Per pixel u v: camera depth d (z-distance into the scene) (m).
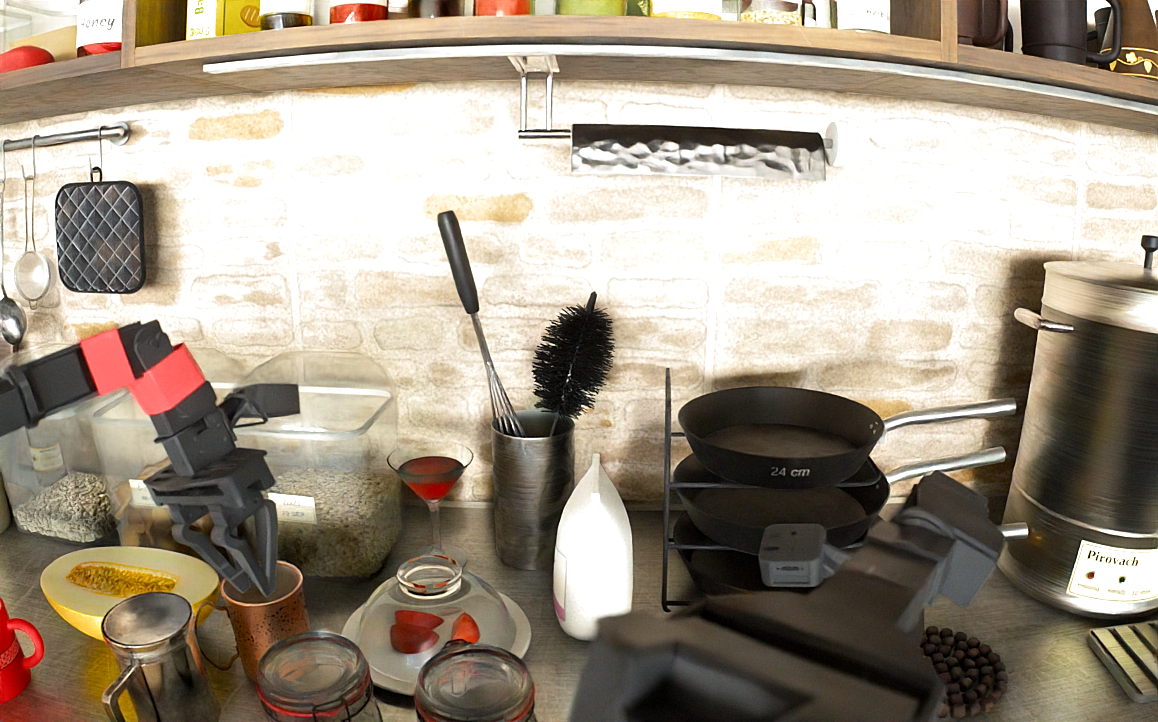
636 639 0.182
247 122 0.912
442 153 0.928
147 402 0.461
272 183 0.933
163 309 0.979
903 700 0.191
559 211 0.943
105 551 0.699
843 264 0.963
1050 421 0.729
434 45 0.626
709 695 0.179
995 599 0.756
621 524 0.703
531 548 0.857
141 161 0.926
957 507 0.392
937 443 1.026
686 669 0.185
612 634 0.185
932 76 0.635
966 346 0.991
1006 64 0.592
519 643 0.699
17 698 0.516
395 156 0.926
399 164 0.928
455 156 0.928
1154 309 0.603
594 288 0.973
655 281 0.967
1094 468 0.669
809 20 0.775
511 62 0.743
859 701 0.169
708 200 0.944
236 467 0.451
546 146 0.927
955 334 0.989
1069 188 0.929
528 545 0.857
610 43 0.626
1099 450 0.664
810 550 0.483
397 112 0.912
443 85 0.906
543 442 0.827
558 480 0.849
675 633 0.200
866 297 0.972
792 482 0.699
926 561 0.321
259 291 0.967
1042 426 0.744
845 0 0.635
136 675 0.490
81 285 0.887
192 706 0.523
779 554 0.489
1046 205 0.940
